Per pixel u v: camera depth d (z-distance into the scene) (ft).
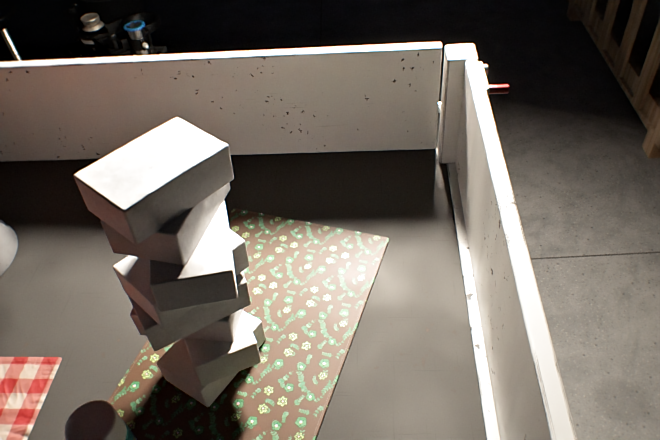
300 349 3.096
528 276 2.310
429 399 2.850
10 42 8.748
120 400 2.959
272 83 3.892
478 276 3.184
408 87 3.865
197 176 2.129
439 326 3.149
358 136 4.168
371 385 2.928
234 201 4.000
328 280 3.421
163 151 2.158
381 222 3.748
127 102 4.055
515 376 2.335
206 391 2.819
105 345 3.223
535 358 2.050
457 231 3.643
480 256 3.108
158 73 3.879
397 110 3.997
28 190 4.254
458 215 3.742
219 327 2.678
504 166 2.796
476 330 3.113
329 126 4.118
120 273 2.422
